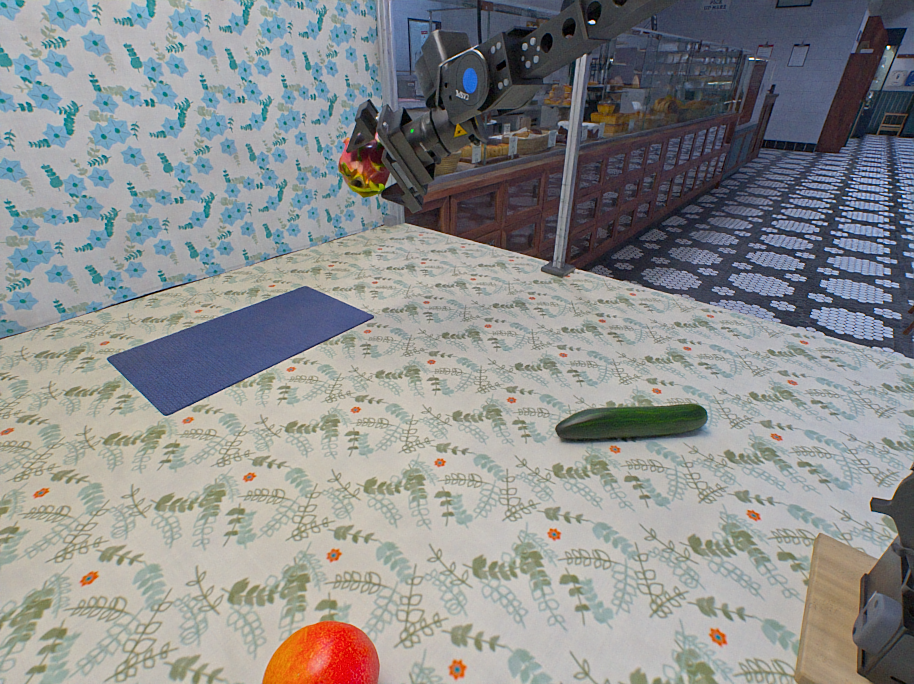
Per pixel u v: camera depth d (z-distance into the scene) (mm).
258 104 977
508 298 930
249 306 877
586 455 552
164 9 797
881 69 10139
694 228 3943
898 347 2250
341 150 1169
